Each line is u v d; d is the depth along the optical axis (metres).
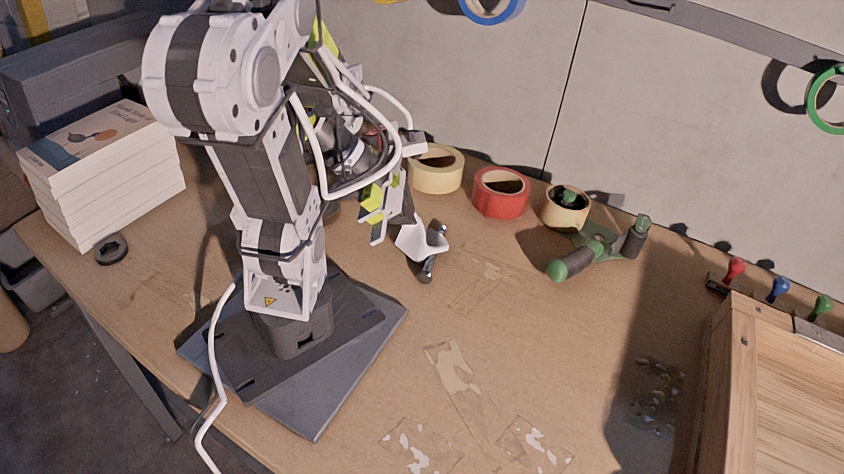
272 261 0.450
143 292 0.604
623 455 0.473
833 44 0.523
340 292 0.612
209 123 0.274
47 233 0.678
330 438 0.472
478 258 0.716
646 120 0.753
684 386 0.548
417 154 0.611
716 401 0.476
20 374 1.347
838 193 0.623
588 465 0.464
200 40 0.248
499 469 0.458
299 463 0.447
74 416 1.272
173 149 0.744
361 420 0.492
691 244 0.787
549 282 0.685
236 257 0.676
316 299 0.511
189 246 0.686
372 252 0.709
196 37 0.249
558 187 0.811
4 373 1.336
